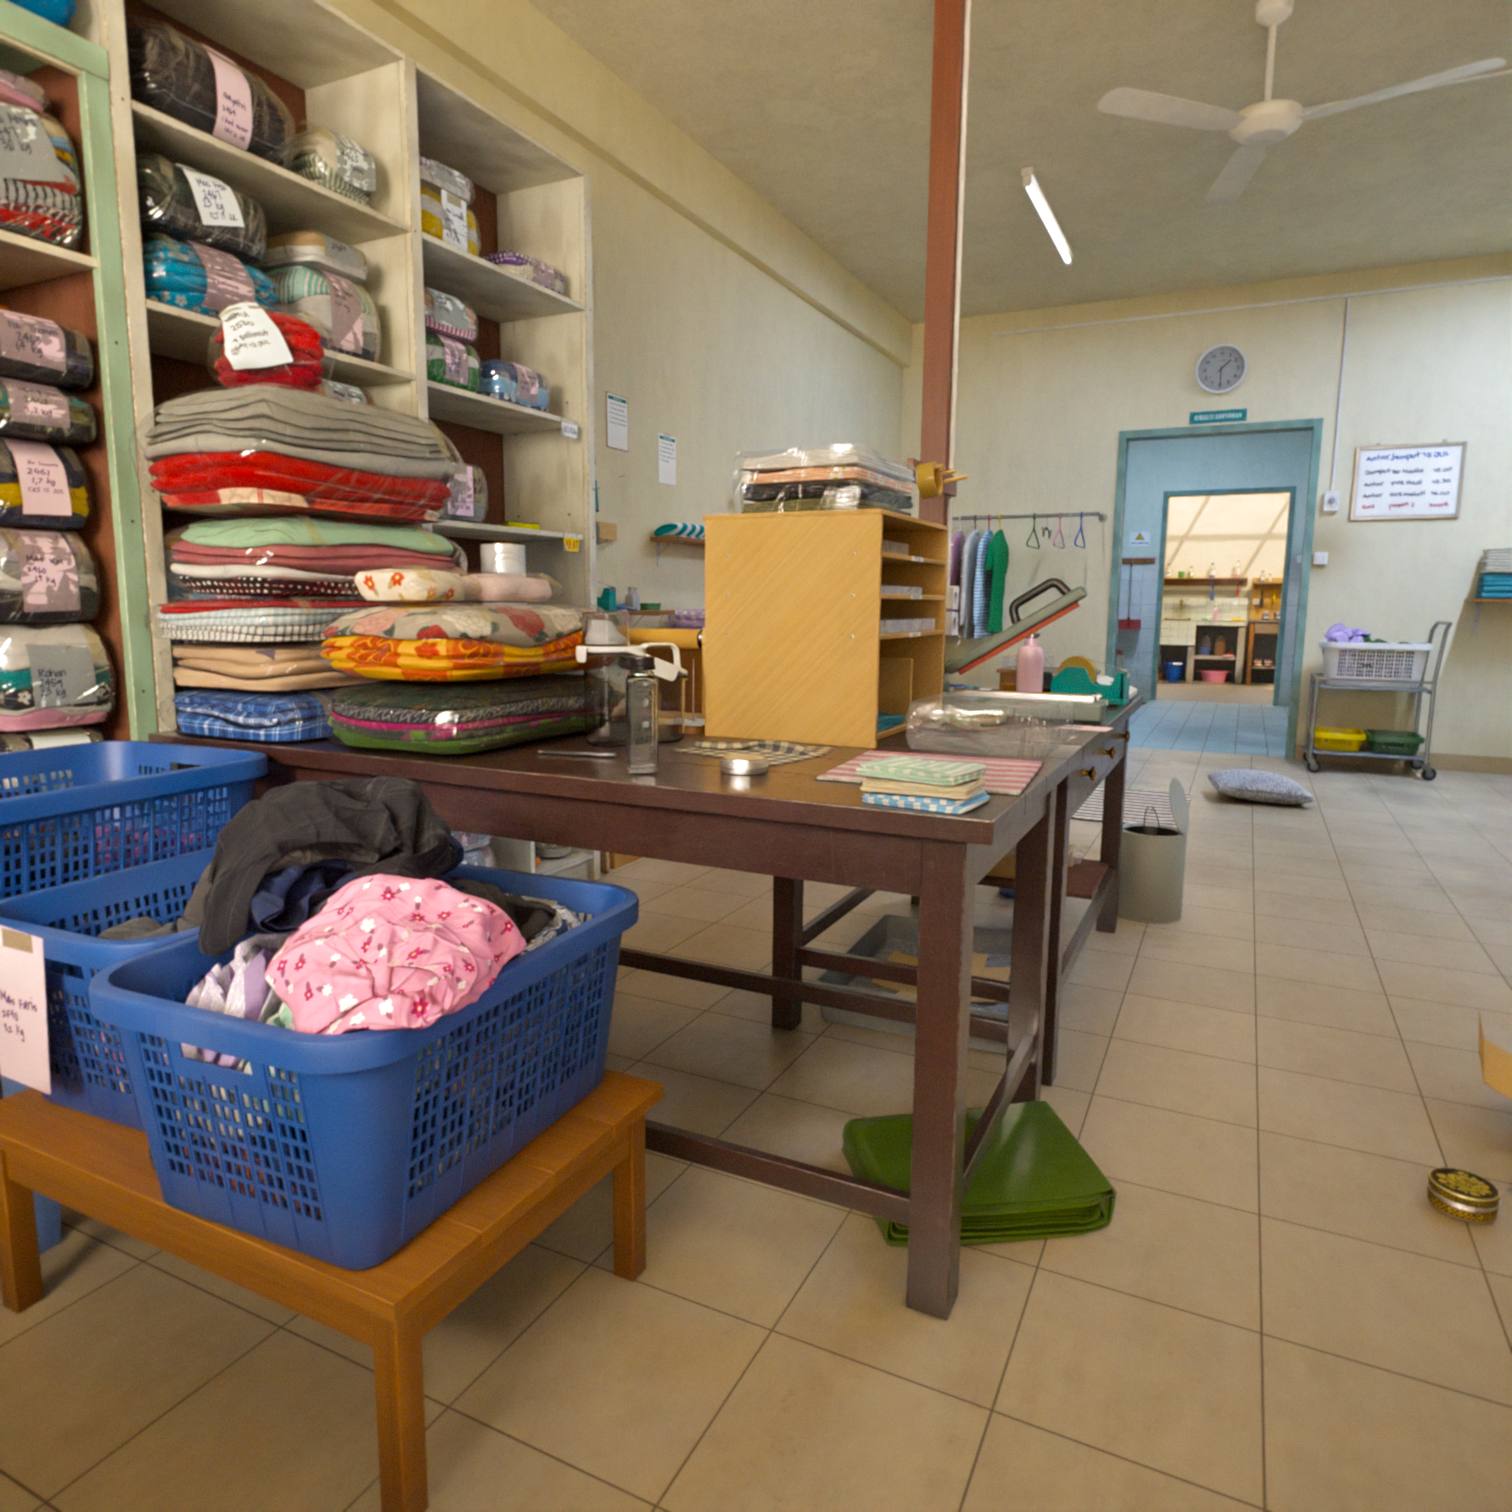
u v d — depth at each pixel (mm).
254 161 2178
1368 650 5826
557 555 3436
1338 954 2852
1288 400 6250
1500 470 5820
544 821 1598
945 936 1311
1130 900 3142
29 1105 1374
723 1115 1930
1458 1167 1771
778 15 3446
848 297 6114
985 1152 1575
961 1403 1239
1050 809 1858
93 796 1469
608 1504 1097
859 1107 1965
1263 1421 1215
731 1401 1239
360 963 1013
